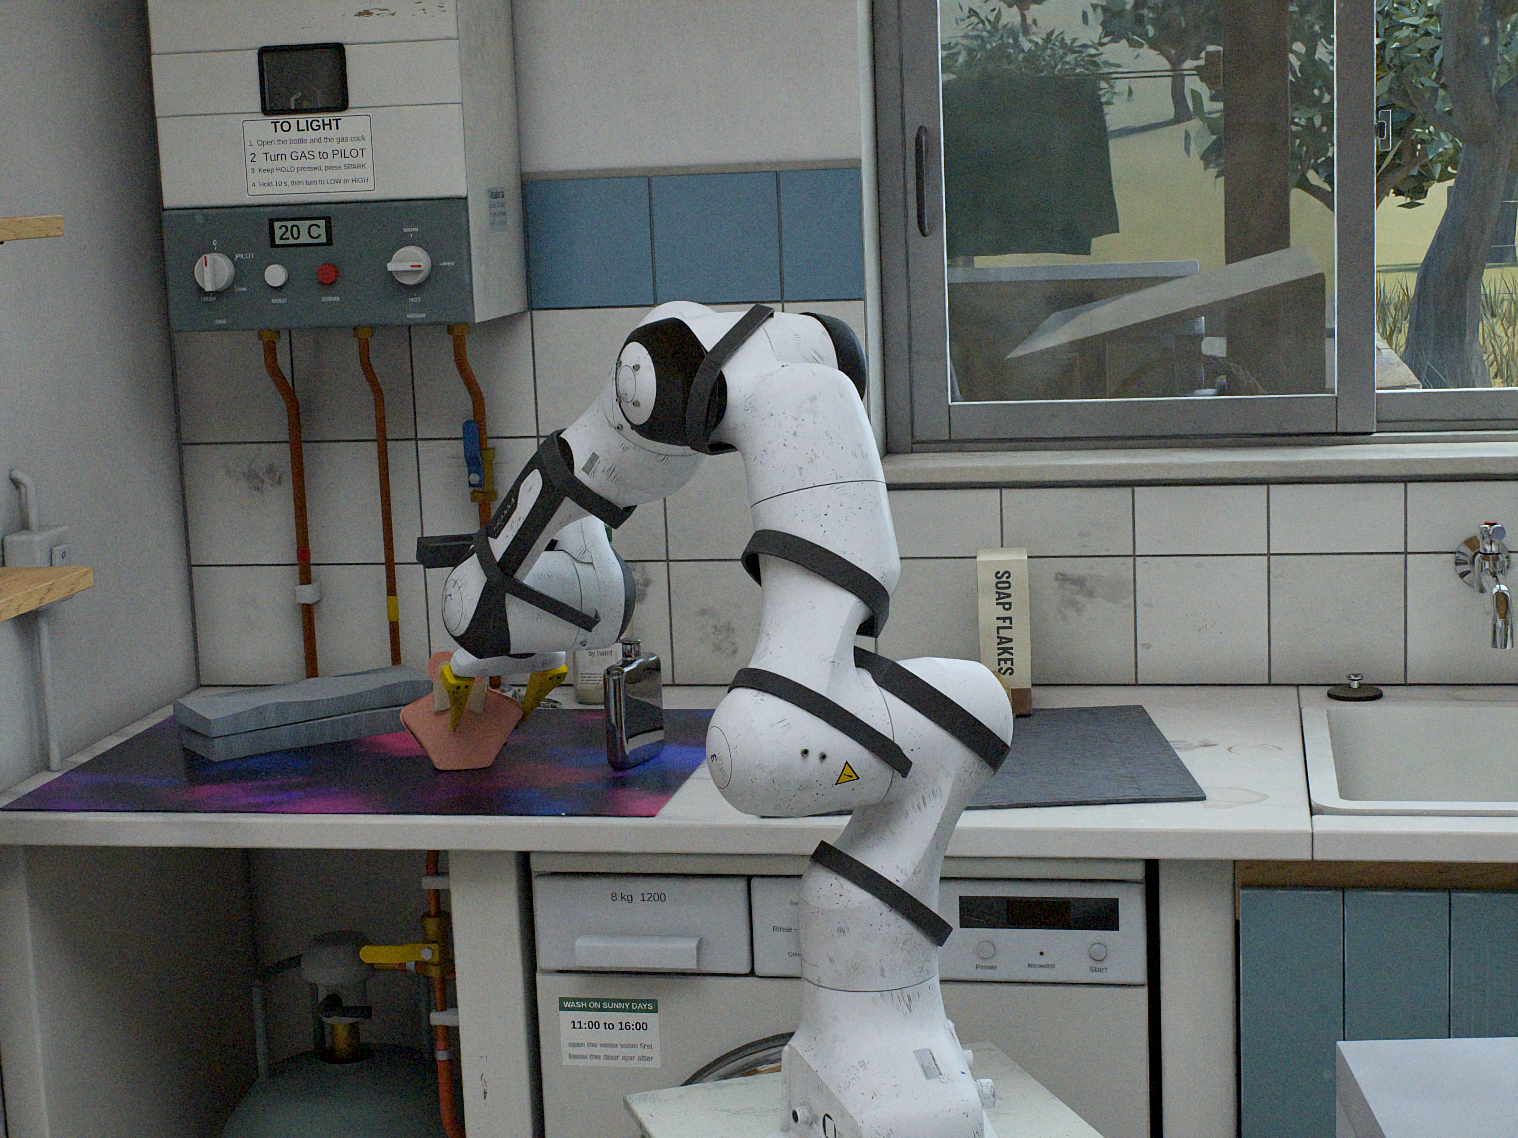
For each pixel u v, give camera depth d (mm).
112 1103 2750
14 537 2613
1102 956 2356
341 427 3013
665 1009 2455
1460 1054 1113
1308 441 2925
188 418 3048
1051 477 2852
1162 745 2580
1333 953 2299
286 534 3049
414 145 2714
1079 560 2875
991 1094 1985
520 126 2918
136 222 2947
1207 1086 2363
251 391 3027
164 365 3020
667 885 2429
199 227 2769
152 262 2989
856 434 1984
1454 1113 1047
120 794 2560
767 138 2868
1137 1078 2378
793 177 2863
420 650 3042
